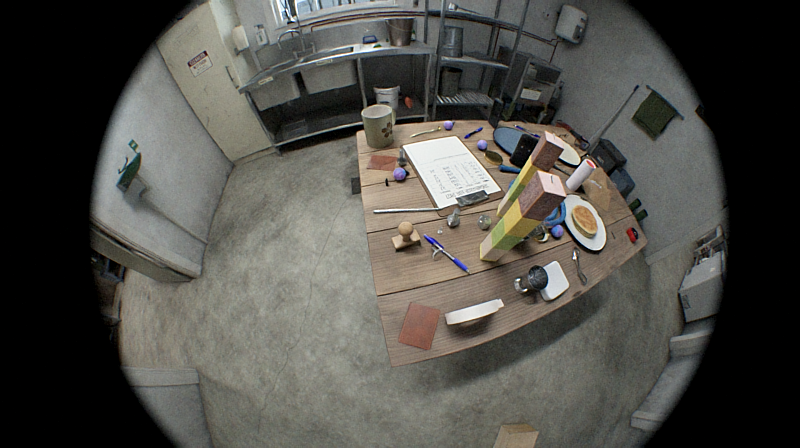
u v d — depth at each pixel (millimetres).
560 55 1471
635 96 820
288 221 1346
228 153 1509
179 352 705
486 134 671
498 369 881
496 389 820
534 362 879
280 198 1459
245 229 1307
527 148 506
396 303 378
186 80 630
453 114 2115
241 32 643
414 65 1625
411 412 772
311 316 1024
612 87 1043
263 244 1246
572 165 622
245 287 1075
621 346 812
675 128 516
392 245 441
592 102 1413
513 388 812
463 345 336
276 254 1211
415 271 412
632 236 438
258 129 1455
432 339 341
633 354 744
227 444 429
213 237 1260
